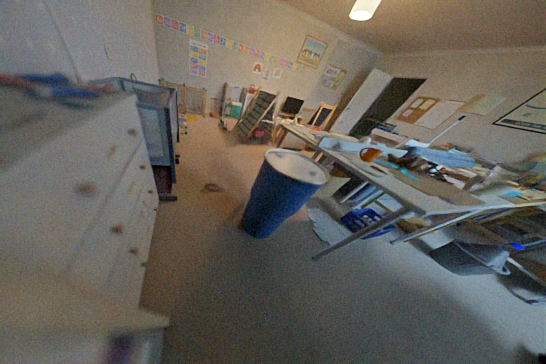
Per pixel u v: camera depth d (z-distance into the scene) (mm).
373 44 3687
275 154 832
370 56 4046
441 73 3182
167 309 710
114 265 443
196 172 1704
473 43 2658
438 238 1691
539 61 2300
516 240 2059
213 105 4127
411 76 3597
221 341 663
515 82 2469
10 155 182
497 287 1283
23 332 82
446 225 1249
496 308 1111
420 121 3469
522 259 1403
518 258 1402
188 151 2083
